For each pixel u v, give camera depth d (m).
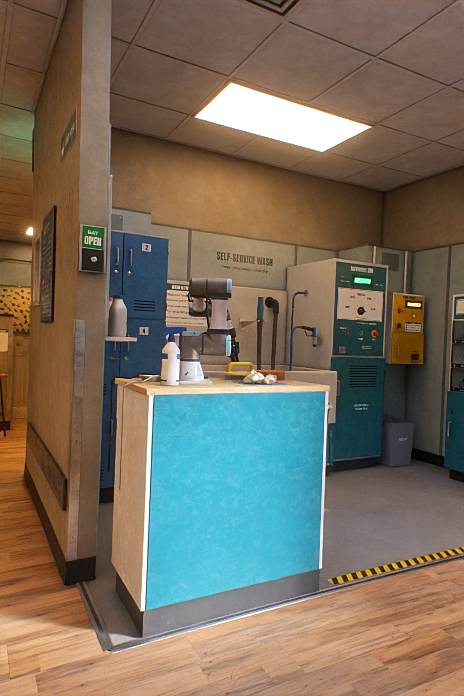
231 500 1.938
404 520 3.079
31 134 4.074
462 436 3.950
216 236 4.281
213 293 2.024
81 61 2.115
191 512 1.858
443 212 4.545
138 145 3.938
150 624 1.801
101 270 2.153
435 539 2.803
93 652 1.707
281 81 3.085
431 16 2.456
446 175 4.531
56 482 2.345
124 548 1.983
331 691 1.564
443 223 4.541
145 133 3.940
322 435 2.143
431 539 2.800
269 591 2.043
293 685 1.582
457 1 2.343
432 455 4.578
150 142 3.984
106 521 2.872
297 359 4.450
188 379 2.002
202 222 4.223
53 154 2.805
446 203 4.520
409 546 2.689
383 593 2.176
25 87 3.305
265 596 2.034
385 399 4.724
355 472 4.159
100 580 2.192
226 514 1.930
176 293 4.082
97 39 2.136
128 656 1.691
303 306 4.389
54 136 2.780
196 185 4.185
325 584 2.230
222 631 1.848
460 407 3.971
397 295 4.439
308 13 2.455
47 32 2.699
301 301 4.418
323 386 2.142
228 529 1.936
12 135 4.116
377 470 4.256
